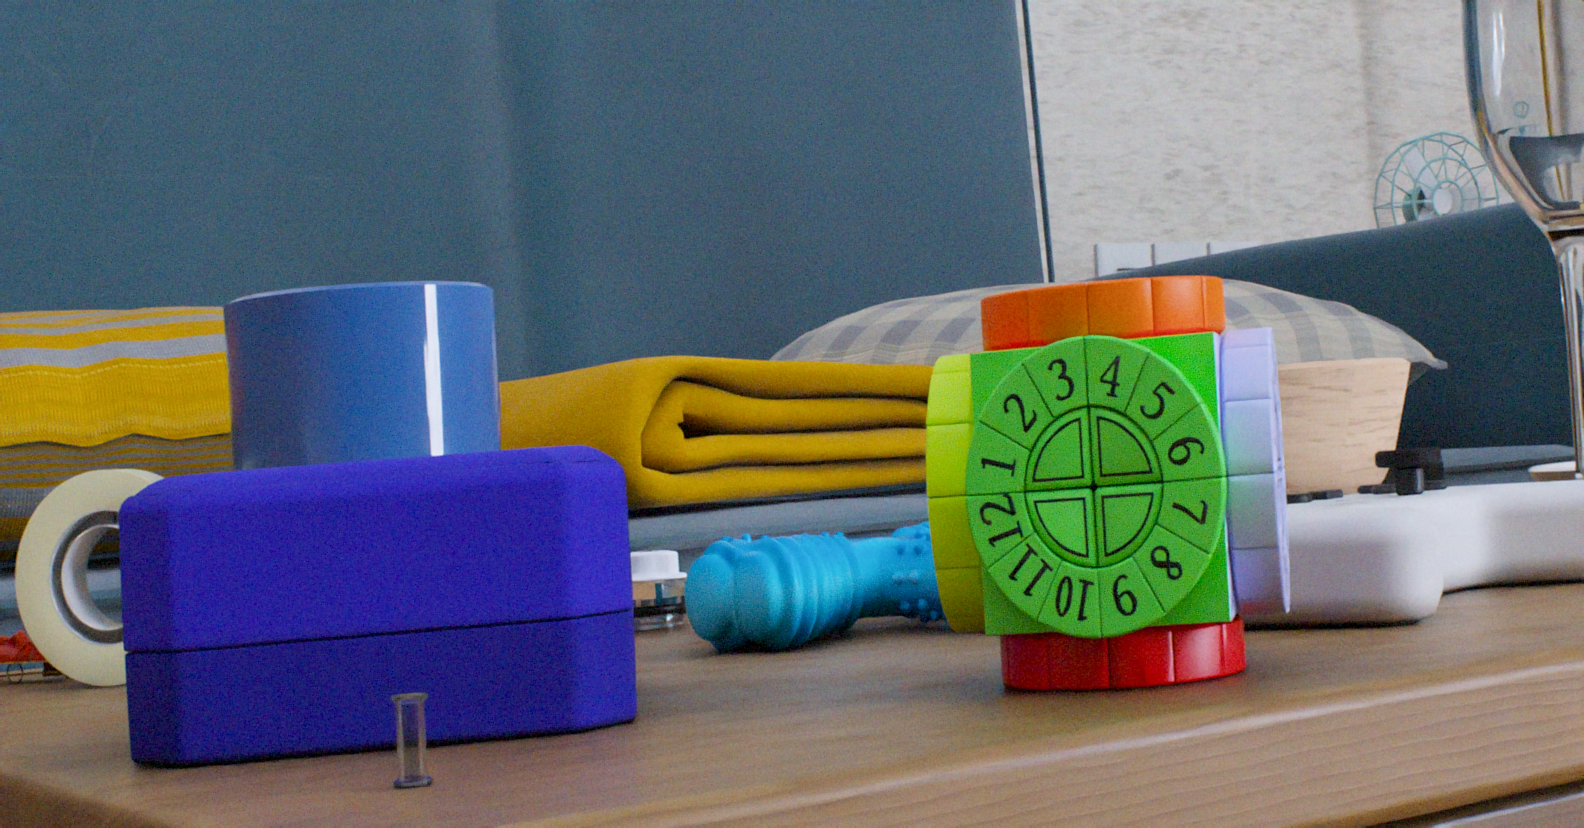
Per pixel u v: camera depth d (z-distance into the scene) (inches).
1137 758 15.69
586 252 79.92
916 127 88.46
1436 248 76.36
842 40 86.96
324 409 25.67
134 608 17.64
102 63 71.42
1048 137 104.04
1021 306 18.08
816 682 20.26
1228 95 110.30
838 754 15.20
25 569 26.39
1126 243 105.98
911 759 14.80
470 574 17.53
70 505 26.37
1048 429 17.51
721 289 82.95
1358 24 115.45
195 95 73.03
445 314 26.21
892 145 87.78
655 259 81.49
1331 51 114.30
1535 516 24.70
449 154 77.52
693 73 83.08
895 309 73.59
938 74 89.32
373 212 75.85
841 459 59.44
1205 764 16.03
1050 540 17.49
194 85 73.05
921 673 20.34
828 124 86.28
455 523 17.54
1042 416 17.50
